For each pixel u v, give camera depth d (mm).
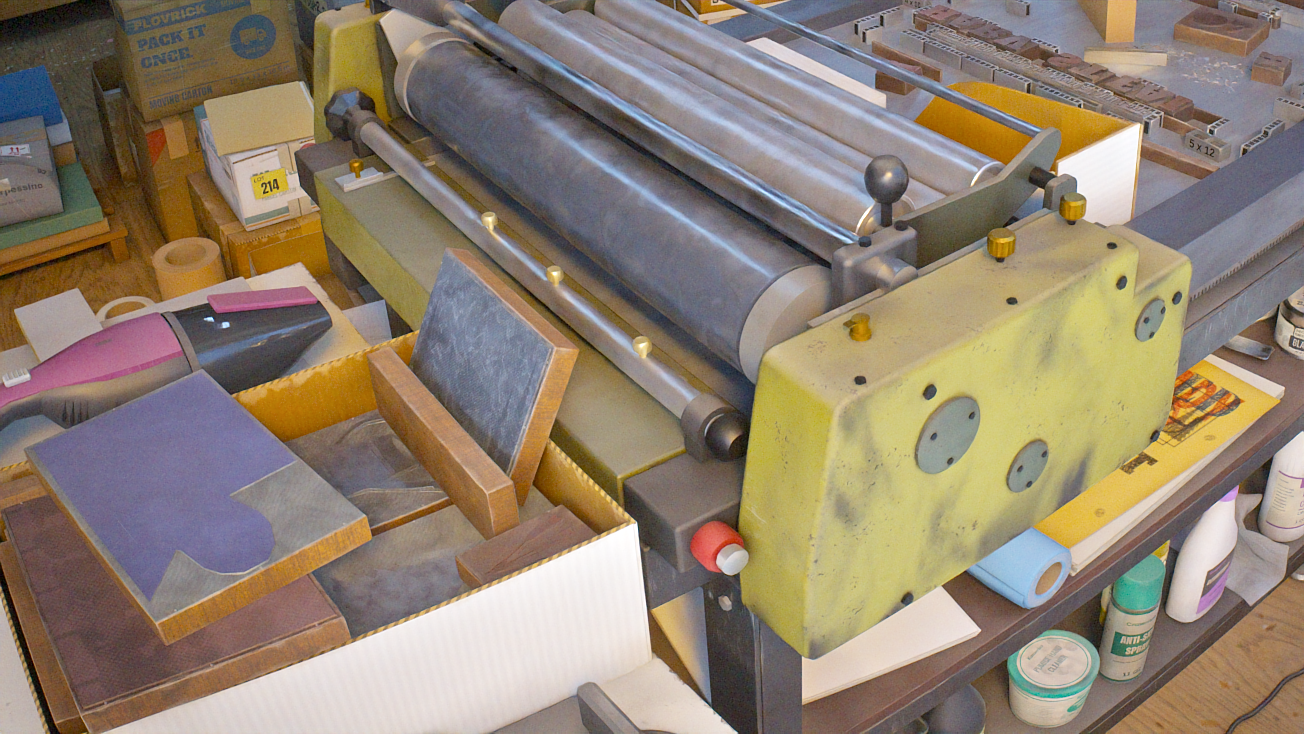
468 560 900
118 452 877
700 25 1459
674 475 962
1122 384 1035
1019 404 951
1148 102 1513
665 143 1179
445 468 981
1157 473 1455
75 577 776
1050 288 941
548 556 903
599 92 1274
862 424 848
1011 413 948
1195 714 1631
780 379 876
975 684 1589
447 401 1055
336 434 1074
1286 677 1658
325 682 775
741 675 1055
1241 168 1345
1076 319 964
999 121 1195
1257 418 1543
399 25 1506
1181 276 1043
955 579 1350
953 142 1175
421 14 1505
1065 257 978
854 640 1265
